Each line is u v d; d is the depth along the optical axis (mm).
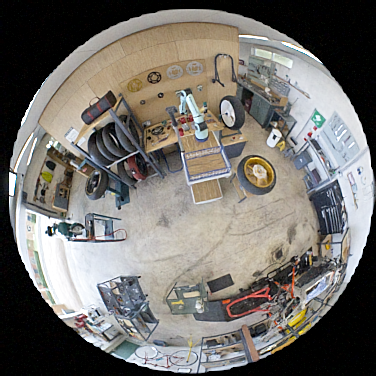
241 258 1588
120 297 1067
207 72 964
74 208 2484
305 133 1460
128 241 1936
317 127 1012
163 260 1749
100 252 1900
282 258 1410
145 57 557
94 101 791
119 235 1999
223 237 1764
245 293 1164
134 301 1357
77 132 1018
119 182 2337
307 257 1086
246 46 926
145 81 904
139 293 1382
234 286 1413
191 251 1755
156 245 1857
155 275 1656
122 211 2172
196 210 1983
